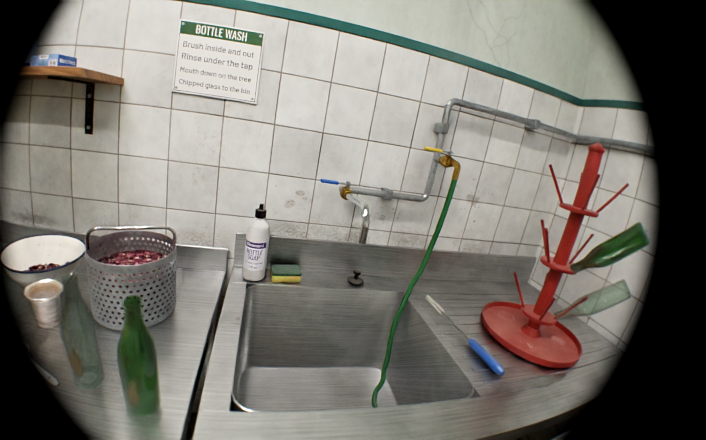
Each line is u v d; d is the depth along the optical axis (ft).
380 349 3.337
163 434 1.338
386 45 2.814
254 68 2.652
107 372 1.607
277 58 2.679
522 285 3.829
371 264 3.388
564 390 1.931
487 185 3.453
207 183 2.879
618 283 2.712
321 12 2.647
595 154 2.193
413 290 3.255
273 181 2.989
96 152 2.604
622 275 2.679
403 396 2.844
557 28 3.082
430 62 2.934
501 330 2.662
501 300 3.338
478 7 2.871
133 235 2.397
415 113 3.055
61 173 2.585
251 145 2.855
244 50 2.593
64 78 1.985
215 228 3.016
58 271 2.034
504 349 2.424
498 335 2.496
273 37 2.622
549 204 3.720
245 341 2.947
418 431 1.557
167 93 2.589
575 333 2.759
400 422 1.608
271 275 2.940
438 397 2.310
